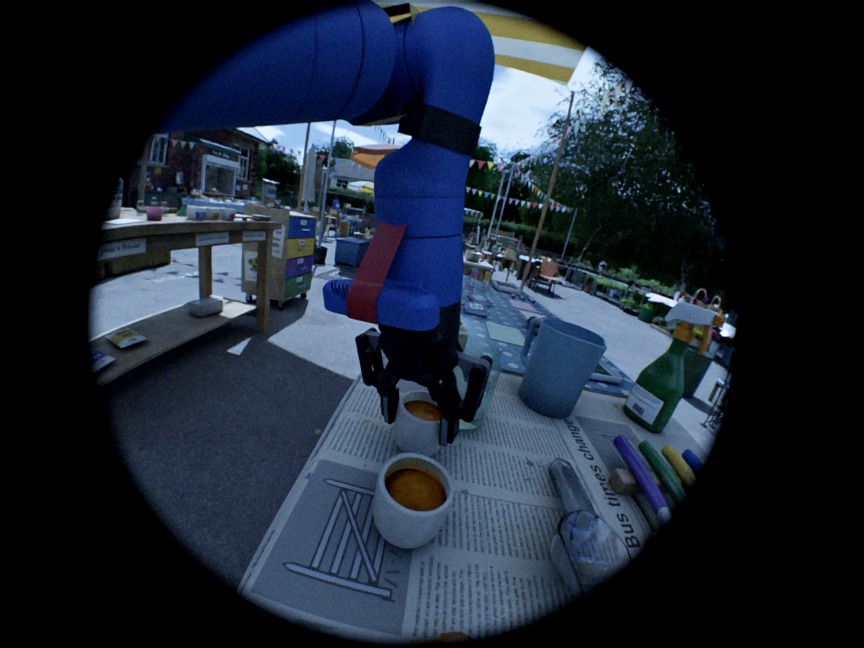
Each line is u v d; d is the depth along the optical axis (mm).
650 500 253
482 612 169
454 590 183
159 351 1237
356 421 343
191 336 1439
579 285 11842
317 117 128
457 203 198
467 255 2810
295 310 2607
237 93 87
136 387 1199
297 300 2882
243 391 1394
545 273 6912
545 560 213
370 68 118
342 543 204
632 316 6700
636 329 5155
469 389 240
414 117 165
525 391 458
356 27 100
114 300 1974
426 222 192
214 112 90
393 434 335
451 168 183
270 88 93
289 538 197
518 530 240
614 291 9903
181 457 943
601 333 4189
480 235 6516
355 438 316
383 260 187
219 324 1654
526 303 1294
